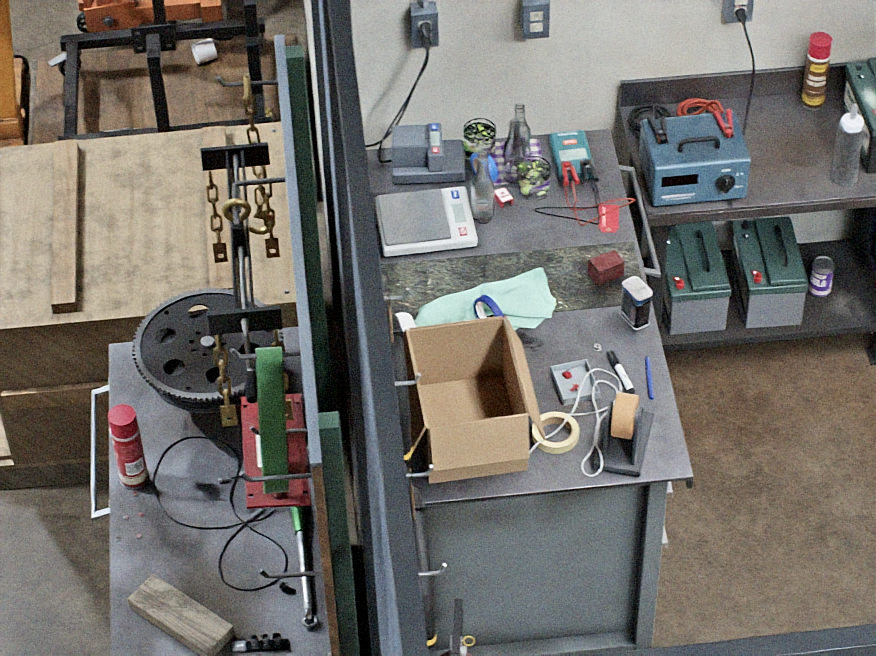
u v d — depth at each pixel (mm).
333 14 3631
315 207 4891
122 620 4728
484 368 5101
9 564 5891
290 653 4661
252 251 5754
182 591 4779
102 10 7200
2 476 6029
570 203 5526
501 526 5098
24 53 7386
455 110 5989
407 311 5276
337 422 3865
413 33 5702
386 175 5612
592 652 5461
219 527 4894
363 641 5697
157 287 5670
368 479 4691
